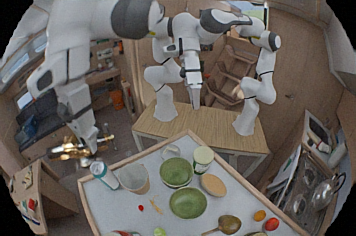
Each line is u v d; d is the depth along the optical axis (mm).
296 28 602
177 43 357
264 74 559
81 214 732
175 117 956
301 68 805
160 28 438
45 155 1183
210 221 308
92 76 1612
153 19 156
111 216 292
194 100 399
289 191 370
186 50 365
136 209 337
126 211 323
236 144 752
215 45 1649
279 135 1363
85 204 285
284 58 956
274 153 1495
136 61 1147
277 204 309
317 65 582
